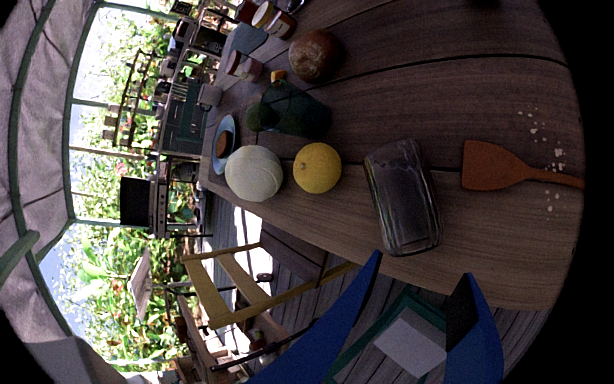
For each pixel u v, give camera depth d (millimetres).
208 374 520
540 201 56
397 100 200
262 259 1629
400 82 196
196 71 2653
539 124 58
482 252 104
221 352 1824
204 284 544
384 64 213
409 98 187
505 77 87
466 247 120
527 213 69
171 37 2132
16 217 522
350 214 241
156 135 2228
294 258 703
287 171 355
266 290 1530
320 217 281
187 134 1080
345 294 54
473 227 118
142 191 2487
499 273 81
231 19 2545
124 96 2092
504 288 70
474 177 120
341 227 249
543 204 52
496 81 98
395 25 194
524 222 71
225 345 2172
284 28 373
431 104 165
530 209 67
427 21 155
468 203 127
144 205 2507
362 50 242
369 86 233
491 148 106
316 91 315
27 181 766
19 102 500
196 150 2463
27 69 486
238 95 588
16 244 393
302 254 673
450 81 144
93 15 1509
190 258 677
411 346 402
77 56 1555
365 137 235
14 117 480
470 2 95
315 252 627
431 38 155
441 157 156
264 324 1009
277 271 1445
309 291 1154
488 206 108
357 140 245
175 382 1183
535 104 59
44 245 903
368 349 715
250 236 1828
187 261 658
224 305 464
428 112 168
